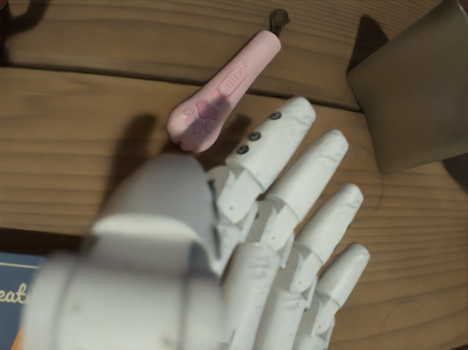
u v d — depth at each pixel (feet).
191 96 0.810
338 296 0.418
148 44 0.801
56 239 0.665
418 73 0.755
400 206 0.942
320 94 0.924
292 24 0.943
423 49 0.717
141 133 0.759
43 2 0.739
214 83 0.764
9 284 0.518
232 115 0.833
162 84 0.794
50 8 0.742
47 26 0.733
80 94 0.732
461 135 0.680
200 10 0.862
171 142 0.776
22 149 0.674
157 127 0.772
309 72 0.927
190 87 0.813
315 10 0.983
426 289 0.923
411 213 0.951
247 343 0.303
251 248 0.344
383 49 0.817
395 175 0.956
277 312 0.359
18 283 0.524
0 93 0.677
